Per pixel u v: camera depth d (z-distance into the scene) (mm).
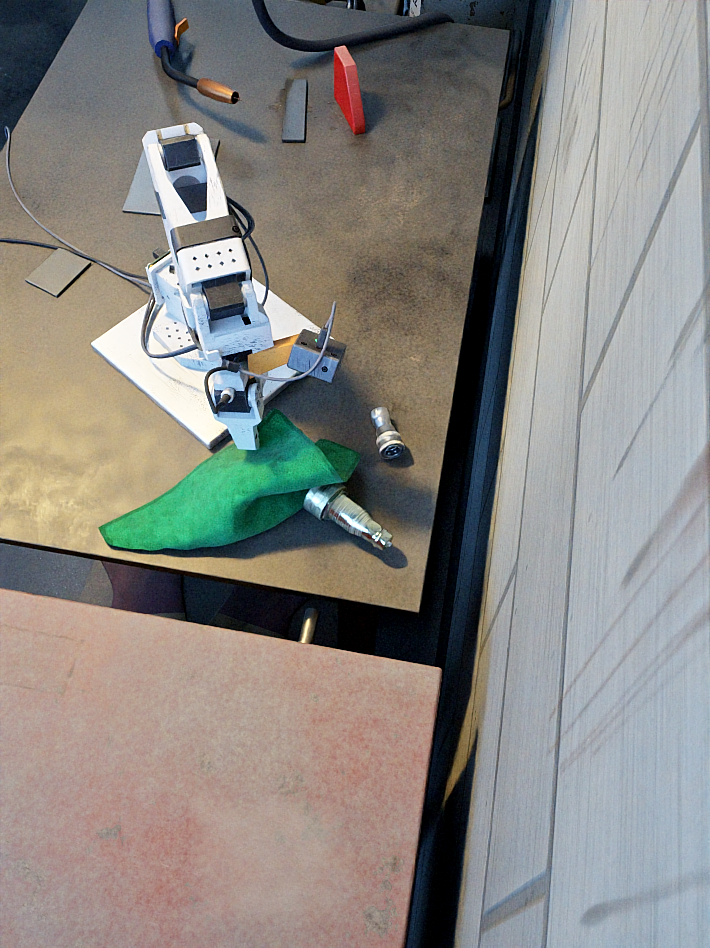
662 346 344
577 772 366
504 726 602
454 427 1958
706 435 271
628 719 303
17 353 961
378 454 910
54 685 712
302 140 1142
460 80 1220
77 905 632
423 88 1209
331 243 1057
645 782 273
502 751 592
